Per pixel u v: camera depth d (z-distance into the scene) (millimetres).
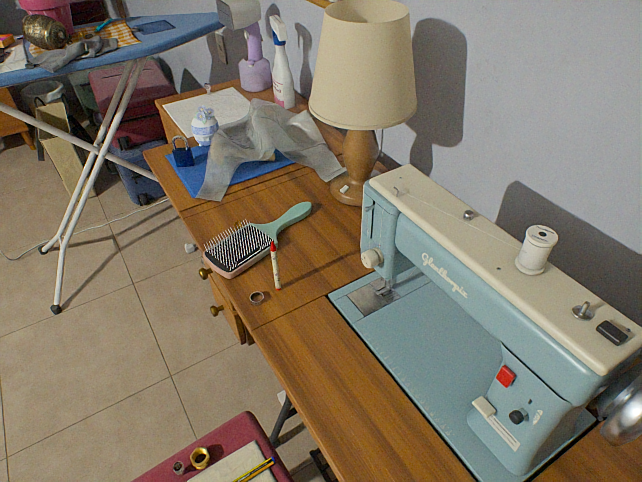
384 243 622
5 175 2389
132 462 1286
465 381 623
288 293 751
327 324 703
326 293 751
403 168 622
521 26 701
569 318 428
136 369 1508
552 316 430
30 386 1469
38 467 1281
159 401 1422
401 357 653
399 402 605
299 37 1307
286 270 791
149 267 1863
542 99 716
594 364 395
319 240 847
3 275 1844
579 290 453
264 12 1440
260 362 1519
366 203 624
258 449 874
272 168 1025
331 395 614
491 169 863
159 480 837
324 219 893
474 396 606
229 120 1289
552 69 683
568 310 435
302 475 1251
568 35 644
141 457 1295
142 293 1758
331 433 576
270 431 1344
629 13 569
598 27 606
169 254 1918
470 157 899
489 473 534
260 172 1014
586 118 666
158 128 2080
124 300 1733
